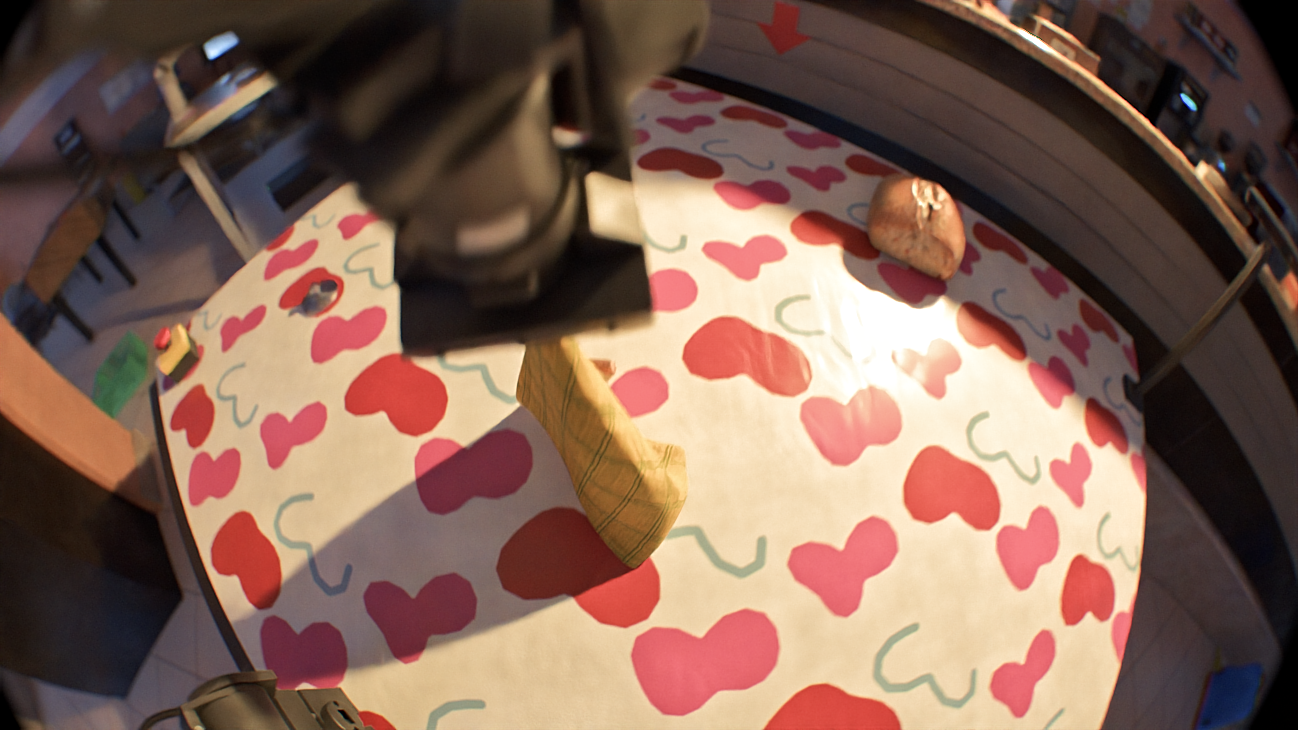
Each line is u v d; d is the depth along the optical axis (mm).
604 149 190
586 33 89
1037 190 635
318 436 435
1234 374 333
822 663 316
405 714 284
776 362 489
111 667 458
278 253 626
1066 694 237
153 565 761
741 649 329
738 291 546
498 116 88
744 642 332
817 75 823
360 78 61
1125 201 468
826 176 708
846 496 402
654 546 367
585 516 397
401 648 319
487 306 180
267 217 1515
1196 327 284
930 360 491
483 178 94
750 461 426
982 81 572
